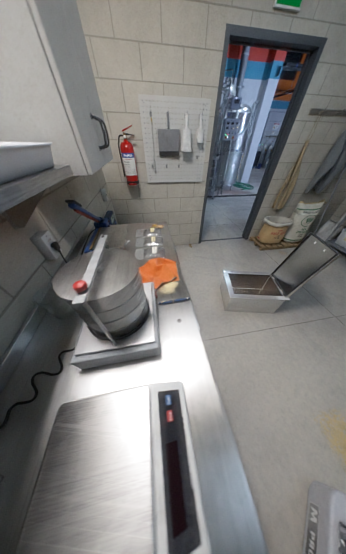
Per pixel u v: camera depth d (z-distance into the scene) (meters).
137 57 1.269
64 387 0.430
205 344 1.395
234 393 1.129
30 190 0.348
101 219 1.072
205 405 0.406
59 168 0.476
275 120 9.311
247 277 1.754
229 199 4.829
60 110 0.477
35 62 0.411
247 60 4.257
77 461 0.268
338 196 2.589
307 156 2.052
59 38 0.459
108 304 0.335
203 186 2.083
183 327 0.574
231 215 3.803
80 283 0.272
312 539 0.675
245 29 1.265
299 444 0.944
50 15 0.422
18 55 0.400
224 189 5.798
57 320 0.587
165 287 0.727
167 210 2.228
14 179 0.335
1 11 0.357
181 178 1.941
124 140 1.535
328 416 1.041
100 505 0.236
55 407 0.398
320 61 1.469
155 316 0.519
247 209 4.155
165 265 0.787
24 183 0.333
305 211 2.319
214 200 4.721
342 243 2.464
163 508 0.247
